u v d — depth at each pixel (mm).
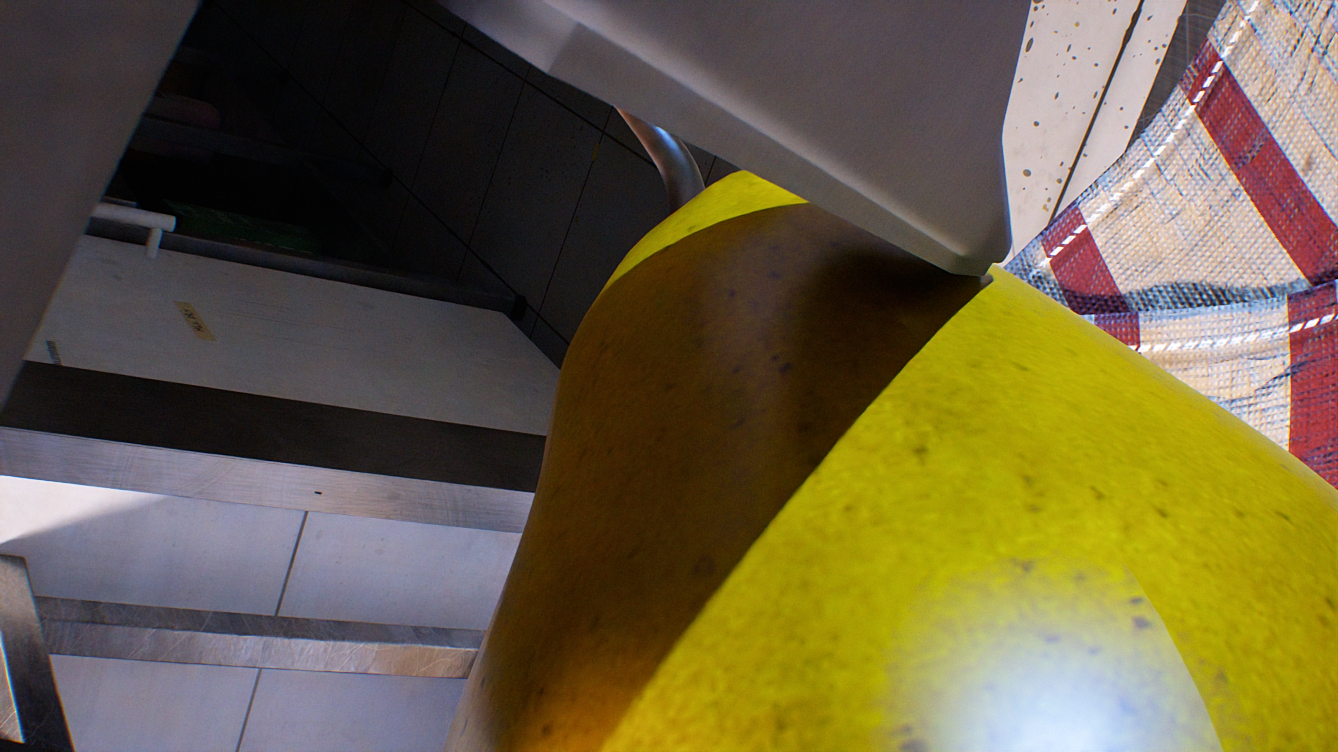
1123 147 1456
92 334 1671
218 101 3300
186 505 1361
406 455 1513
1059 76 1538
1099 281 312
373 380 1867
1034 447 73
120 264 1920
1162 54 1430
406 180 2843
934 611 65
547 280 2346
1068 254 320
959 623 65
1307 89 275
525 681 75
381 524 1472
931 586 66
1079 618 65
